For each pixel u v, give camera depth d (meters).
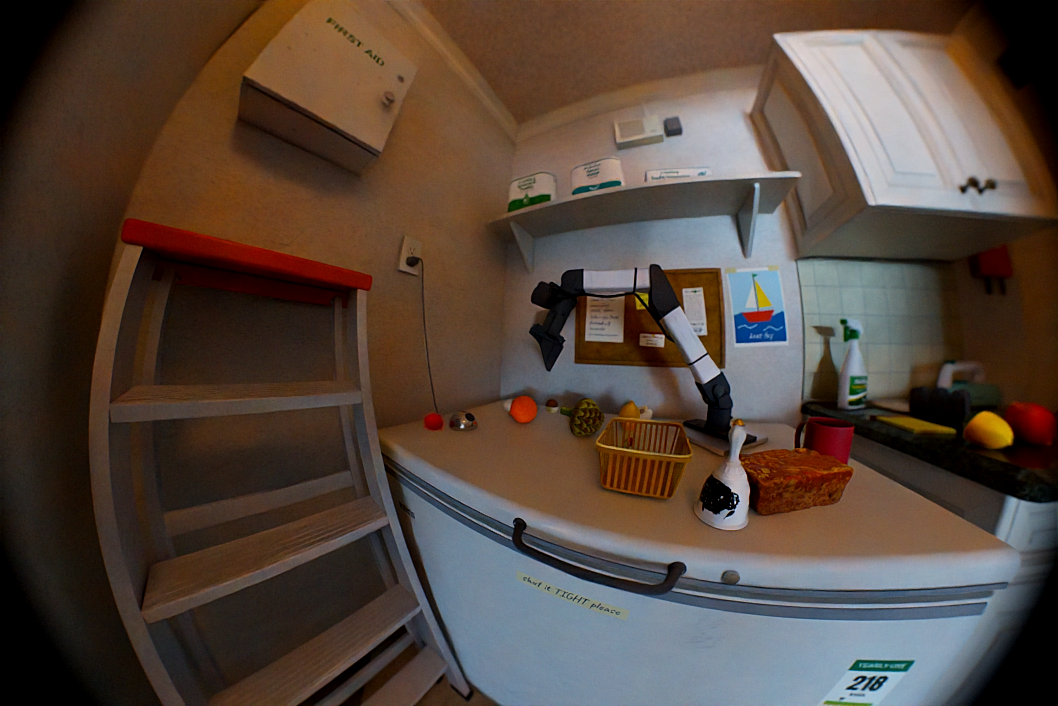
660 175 0.602
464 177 0.827
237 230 0.253
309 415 0.400
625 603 0.181
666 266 0.758
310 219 0.382
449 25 0.497
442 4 0.410
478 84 0.783
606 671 0.168
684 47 0.492
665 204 0.669
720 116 0.604
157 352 0.127
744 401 0.595
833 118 0.210
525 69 0.726
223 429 0.239
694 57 0.519
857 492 0.138
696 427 0.501
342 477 0.357
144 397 0.091
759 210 0.551
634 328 0.804
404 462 0.391
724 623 0.120
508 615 0.260
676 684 0.119
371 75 0.321
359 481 0.379
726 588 0.128
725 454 0.356
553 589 0.228
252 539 0.170
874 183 0.185
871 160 0.178
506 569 0.268
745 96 0.530
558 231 0.964
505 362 1.087
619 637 0.173
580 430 0.534
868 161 0.184
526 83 0.804
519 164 1.129
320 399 0.295
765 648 0.087
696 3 0.314
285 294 0.336
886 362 0.314
